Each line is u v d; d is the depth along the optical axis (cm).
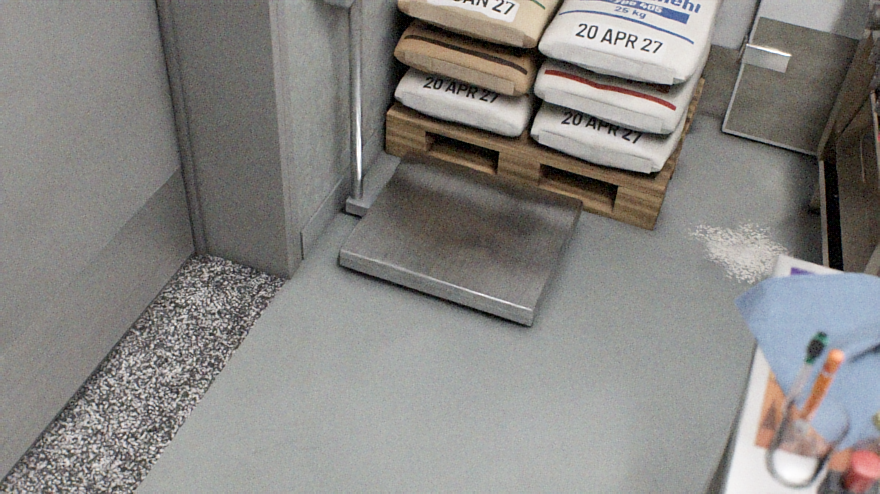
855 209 242.3
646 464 225.5
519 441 227.8
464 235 262.9
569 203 274.2
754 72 295.1
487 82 267.9
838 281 143.3
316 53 233.7
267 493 214.6
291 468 219.3
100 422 224.9
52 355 214.9
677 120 256.8
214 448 221.8
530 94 280.1
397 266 253.4
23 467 215.6
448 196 273.4
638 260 271.6
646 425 233.1
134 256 234.5
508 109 274.3
